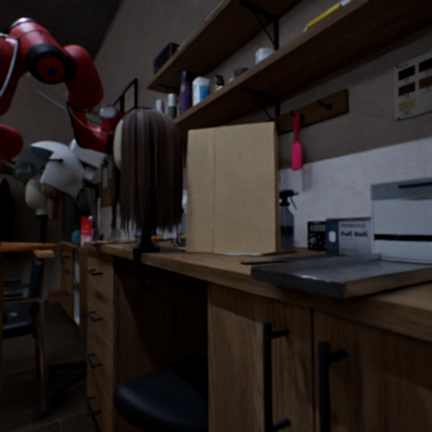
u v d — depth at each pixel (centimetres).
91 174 194.1
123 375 121.9
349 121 95.7
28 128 411.2
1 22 342.3
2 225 340.7
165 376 98.0
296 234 113.0
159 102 179.1
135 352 124.8
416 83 79.7
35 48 80.7
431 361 29.7
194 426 80.7
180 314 136.2
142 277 90.5
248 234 85.5
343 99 95.6
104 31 355.2
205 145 91.0
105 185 339.4
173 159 90.3
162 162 87.2
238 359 54.6
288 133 117.0
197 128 158.2
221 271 55.9
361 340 35.5
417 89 79.5
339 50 88.4
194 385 93.7
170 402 84.2
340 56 91.5
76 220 387.8
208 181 90.1
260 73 101.3
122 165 85.2
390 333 32.8
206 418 83.5
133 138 84.4
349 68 96.0
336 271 46.3
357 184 93.2
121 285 122.7
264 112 128.3
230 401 56.4
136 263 90.2
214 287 61.3
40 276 166.2
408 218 56.3
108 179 330.2
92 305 152.9
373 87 89.5
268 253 80.1
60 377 201.4
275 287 44.4
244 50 140.0
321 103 97.1
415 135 80.0
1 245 95.5
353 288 31.2
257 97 120.3
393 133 84.6
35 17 333.0
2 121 396.1
